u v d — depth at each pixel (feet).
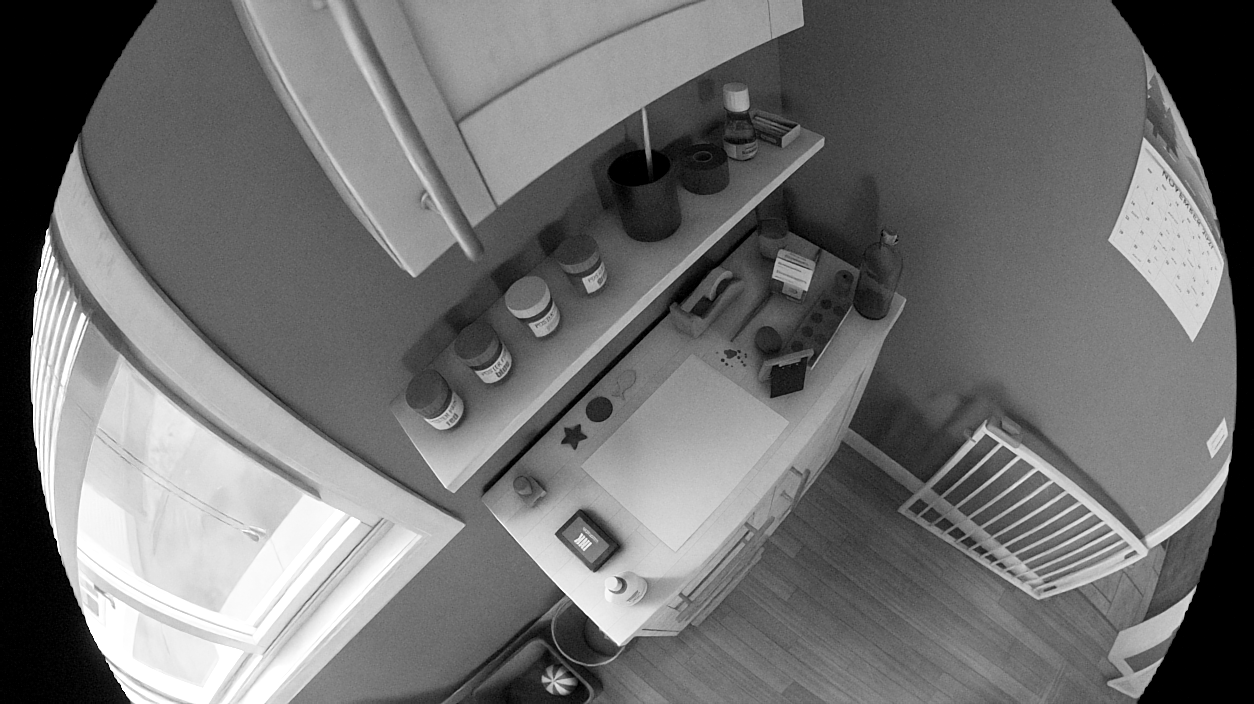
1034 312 2.235
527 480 2.527
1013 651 3.465
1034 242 1.936
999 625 3.742
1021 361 2.570
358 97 0.681
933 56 1.665
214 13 0.492
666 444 2.675
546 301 1.788
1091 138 1.137
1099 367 1.899
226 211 0.975
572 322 1.949
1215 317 0.585
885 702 3.742
